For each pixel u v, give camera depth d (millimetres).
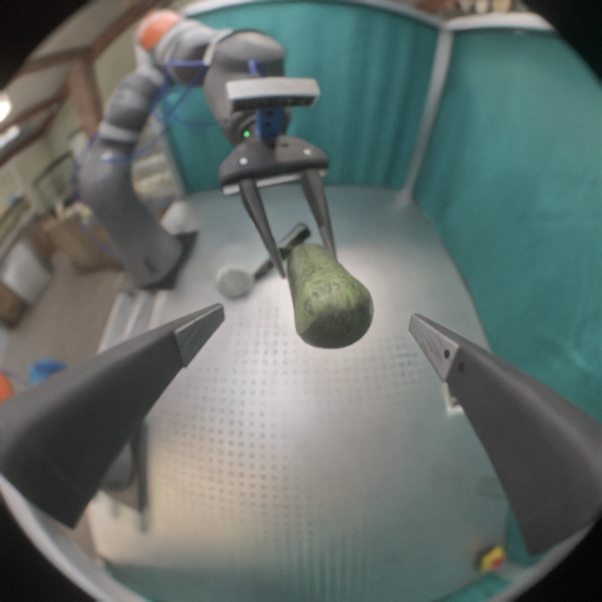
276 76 169
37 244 1649
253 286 602
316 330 118
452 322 539
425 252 705
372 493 302
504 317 430
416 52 337
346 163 865
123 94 178
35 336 1164
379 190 965
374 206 865
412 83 476
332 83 533
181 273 631
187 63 134
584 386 122
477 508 215
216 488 301
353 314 114
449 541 174
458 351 59
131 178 354
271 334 520
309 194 215
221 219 796
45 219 1723
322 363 480
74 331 1309
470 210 548
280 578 159
